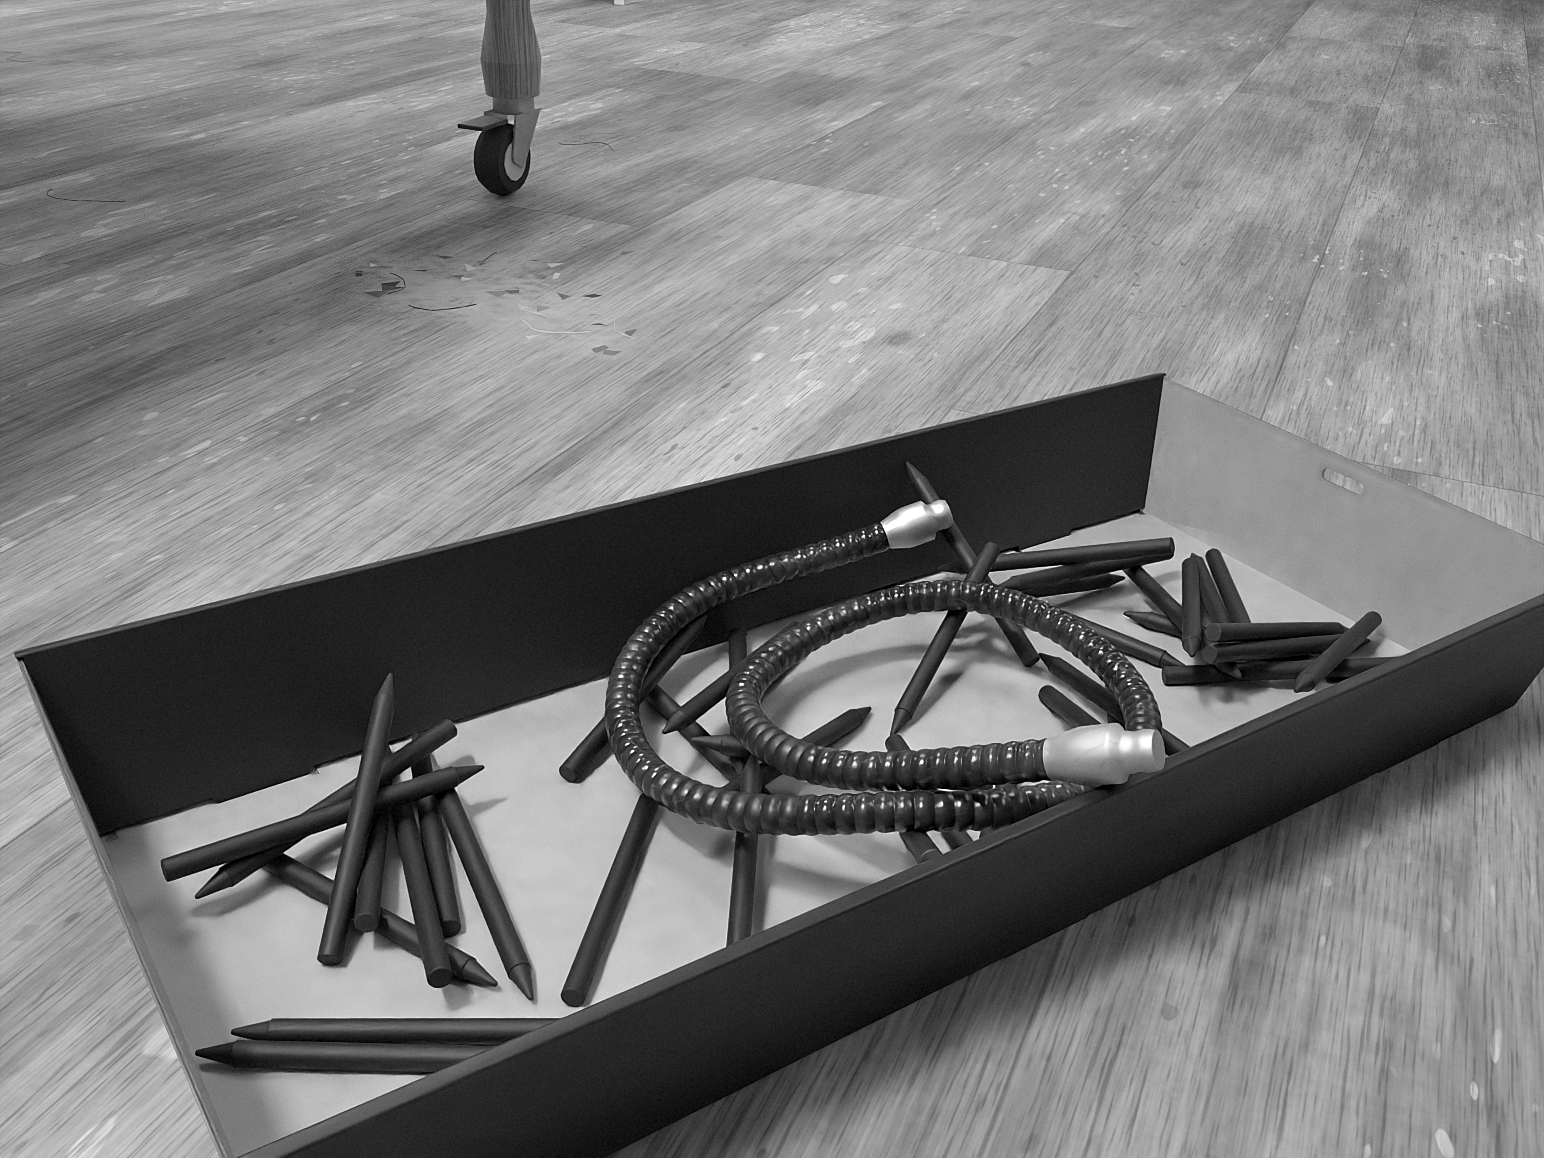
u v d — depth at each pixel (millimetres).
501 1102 364
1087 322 1076
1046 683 642
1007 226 1297
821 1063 452
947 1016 471
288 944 487
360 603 563
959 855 426
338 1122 335
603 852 533
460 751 584
